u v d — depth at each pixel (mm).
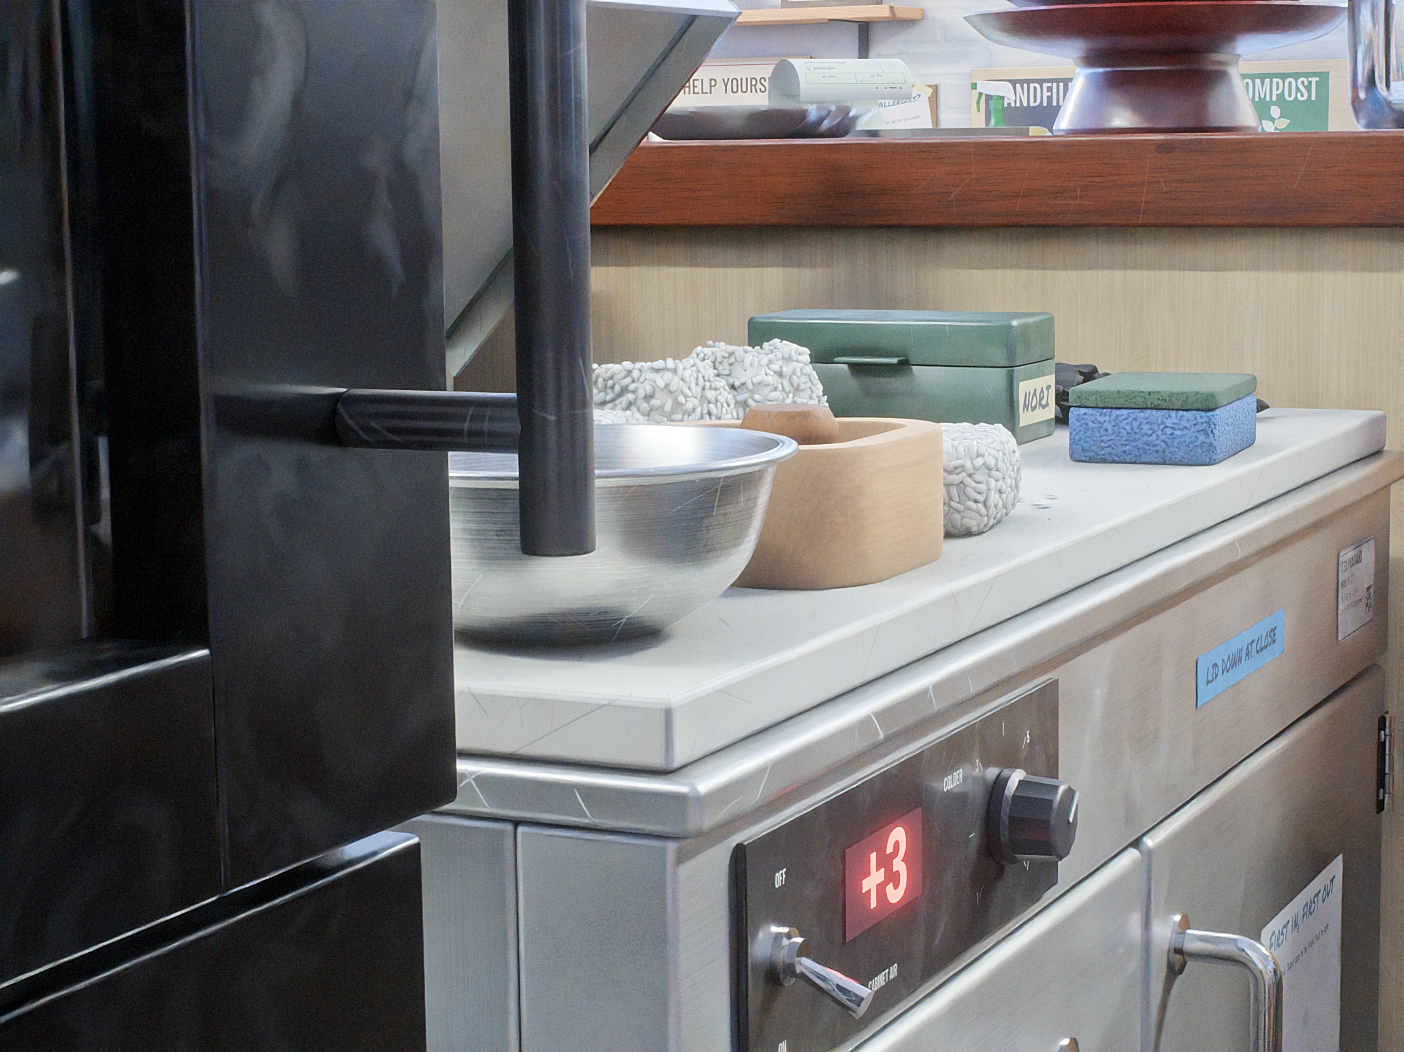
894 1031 855
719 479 760
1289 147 1468
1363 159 1452
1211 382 1225
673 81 1521
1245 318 1513
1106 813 1026
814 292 1622
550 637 774
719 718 732
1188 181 1494
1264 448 1255
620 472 737
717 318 1651
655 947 714
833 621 817
